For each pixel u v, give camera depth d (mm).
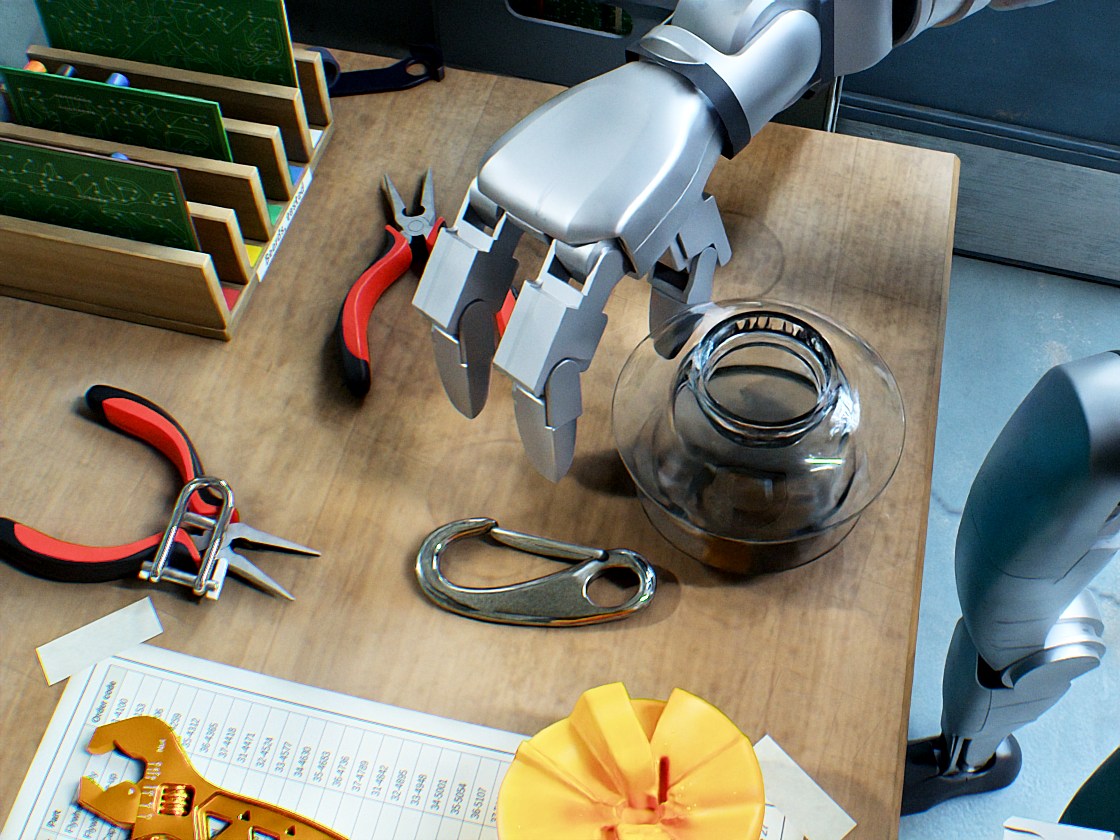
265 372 602
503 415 609
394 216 663
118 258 571
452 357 543
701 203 569
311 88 672
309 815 480
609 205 498
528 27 932
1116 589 1549
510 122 726
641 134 515
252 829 467
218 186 611
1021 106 1646
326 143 694
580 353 506
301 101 649
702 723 481
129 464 560
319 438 585
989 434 1664
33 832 453
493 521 562
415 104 725
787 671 550
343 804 485
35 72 588
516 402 522
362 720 507
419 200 682
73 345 594
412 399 606
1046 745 1413
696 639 553
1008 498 899
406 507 571
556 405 505
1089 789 798
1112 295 1840
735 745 477
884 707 546
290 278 638
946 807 1354
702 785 466
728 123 538
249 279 621
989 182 1729
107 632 510
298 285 637
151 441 564
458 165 701
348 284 642
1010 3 679
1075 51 1573
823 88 587
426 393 610
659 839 449
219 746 490
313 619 531
